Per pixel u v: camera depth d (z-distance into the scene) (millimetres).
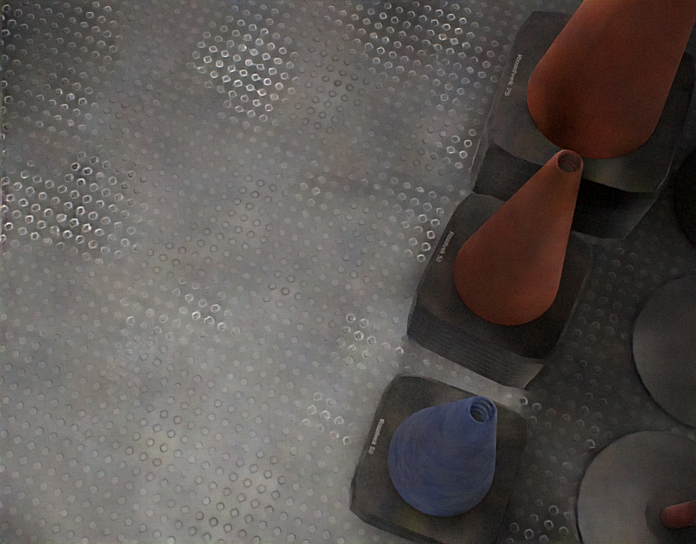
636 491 1742
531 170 1796
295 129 2036
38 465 1773
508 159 1795
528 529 1750
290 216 1963
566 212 1361
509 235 1455
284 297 1900
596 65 1591
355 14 2144
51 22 2117
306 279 1915
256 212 1965
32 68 2074
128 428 1800
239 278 1912
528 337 1677
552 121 1763
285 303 1895
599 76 1603
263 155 2012
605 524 1732
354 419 1815
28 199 1964
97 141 2015
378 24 2136
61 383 1828
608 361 1867
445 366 1856
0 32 2104
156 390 1827
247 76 2080
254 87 2071
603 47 1553
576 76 1643
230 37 2115
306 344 1866
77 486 1761
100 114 2038
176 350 1856
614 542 1720
